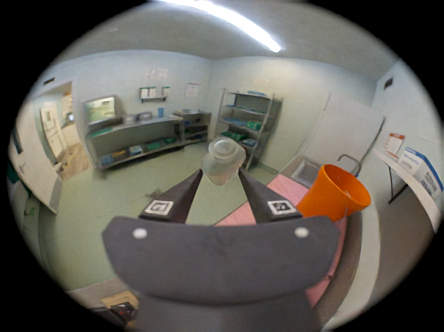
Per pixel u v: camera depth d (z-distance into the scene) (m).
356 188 0.348
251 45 0.846
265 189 0.104
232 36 0.629
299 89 1.262
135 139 1.980
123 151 1.718
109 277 0.349
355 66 0.389
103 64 0.493
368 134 0.579
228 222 0.422
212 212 1.392
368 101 0.666
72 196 0.897
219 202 1.543
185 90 2.009
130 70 0.947
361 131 0.620
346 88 0.792
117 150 1.781
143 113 1.560
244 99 1.927
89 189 1.148
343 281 0.124
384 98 0.330
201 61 1.617
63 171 1.145
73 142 2.014
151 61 1.043
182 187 0.105
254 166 2.439
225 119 2.025
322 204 0.329
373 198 0.364
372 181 0.449
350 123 0.665
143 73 1.159
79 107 0.729
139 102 1.549
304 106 1.372
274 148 2.057
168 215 0.063
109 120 1.226
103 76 0.686
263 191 0.100
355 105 0.544
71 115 1.833
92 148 1.337
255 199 0.097
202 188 1.709
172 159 2.210
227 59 1.559
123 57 0.634
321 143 0.948
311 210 0.377
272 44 0.700
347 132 0.724
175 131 2.592
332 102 0.682
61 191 0.823
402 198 0.146
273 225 0.052
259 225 0.053
